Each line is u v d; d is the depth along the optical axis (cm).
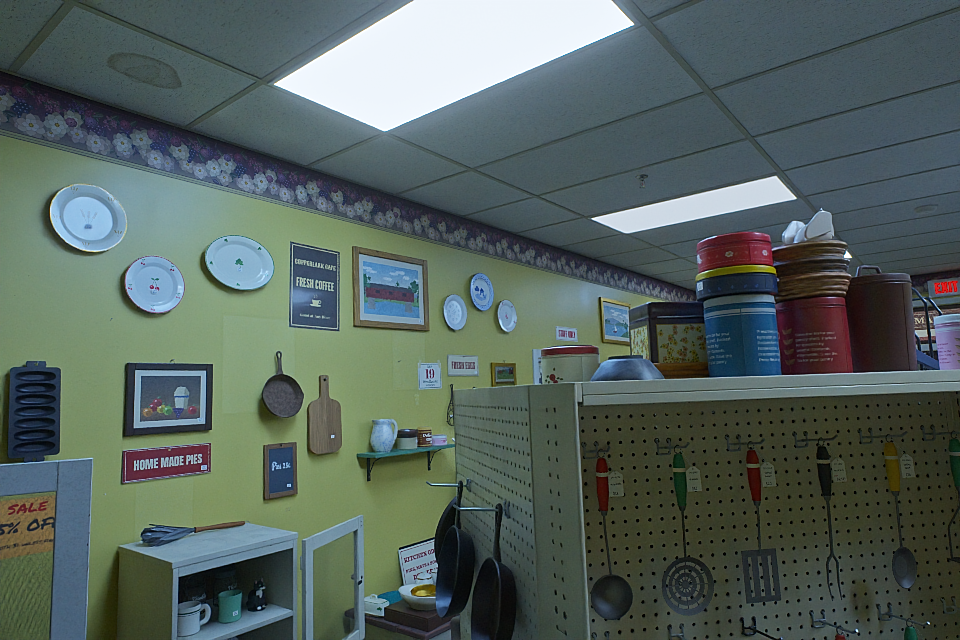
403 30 192.4
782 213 421.0
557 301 486.5
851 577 124.0
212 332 258.5
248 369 269.8
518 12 185.3
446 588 149.6
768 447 124.7
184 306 250.2
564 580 91.1
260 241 281.0
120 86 222.7
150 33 190.5
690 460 121.8
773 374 97.2
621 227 437.8
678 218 419.5
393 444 316.7
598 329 537.3
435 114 253.5
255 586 229.5
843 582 123.8
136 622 208.8
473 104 246.0
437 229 379.9
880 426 129.2
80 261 221.9
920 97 253.7
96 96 229.2
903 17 197.0
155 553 207.7
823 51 215.7
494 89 234.4
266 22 188.0
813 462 125.8
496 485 123.0
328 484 297.0
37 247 211.8
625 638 115.5
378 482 322.0
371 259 332.9
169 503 237.8
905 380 98.0
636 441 120.5
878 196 389.4
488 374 406.1
